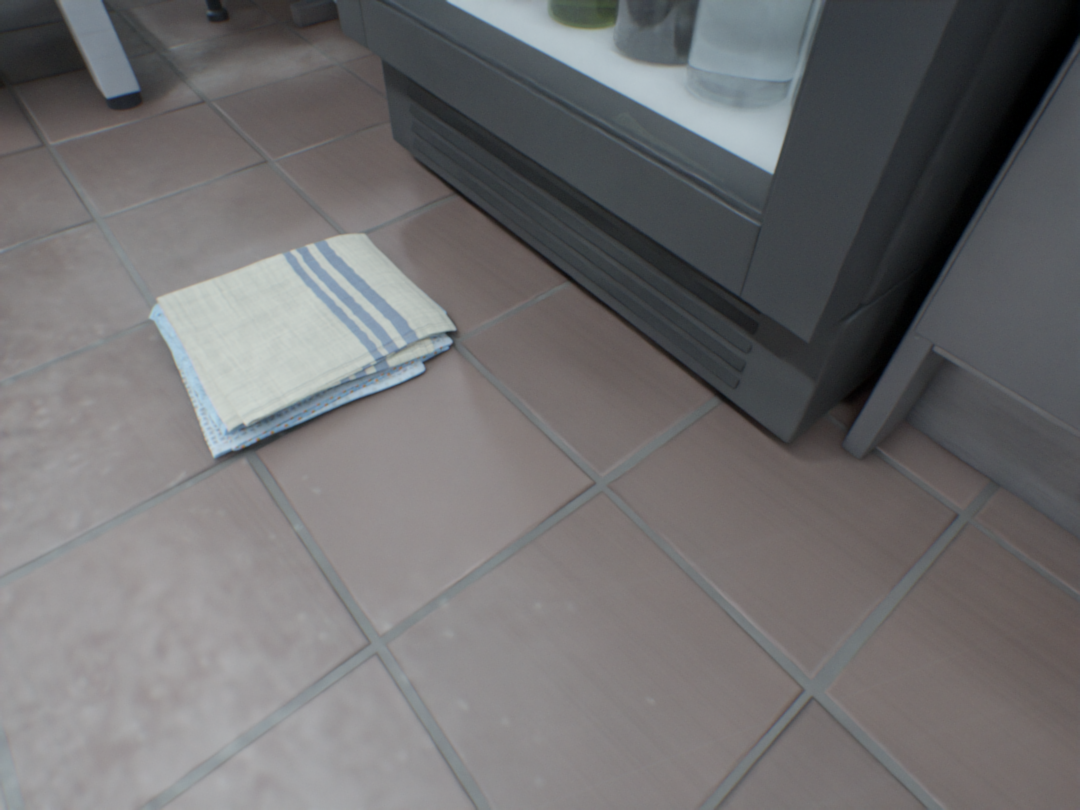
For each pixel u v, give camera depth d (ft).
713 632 1.515
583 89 1.684
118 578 1.557
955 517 1.736
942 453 1.872
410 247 2.420
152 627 1.484
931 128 1.098
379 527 1.666
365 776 1.303
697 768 1.331
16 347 2.036
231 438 1.781
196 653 1.450
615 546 1.653
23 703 1.376
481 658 1.463
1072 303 1.250
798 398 1.635
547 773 1.318
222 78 3.271
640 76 1.843
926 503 1.759
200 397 1.849
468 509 1.708
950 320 1.449
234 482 1.740
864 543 1.676
